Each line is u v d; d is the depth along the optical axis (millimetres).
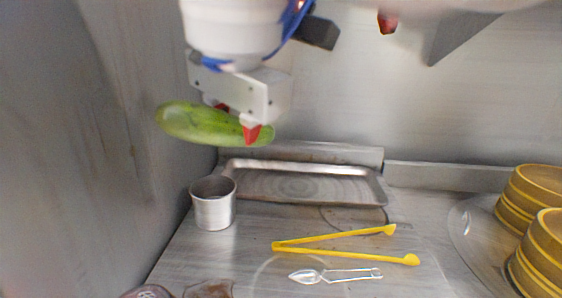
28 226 246
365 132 889
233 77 248
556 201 583
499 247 618
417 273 475
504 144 870
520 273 510
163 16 466
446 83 803
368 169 790
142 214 437
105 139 339
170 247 512
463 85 802
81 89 296
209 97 298
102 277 350
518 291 513
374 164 832
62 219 282
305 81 833
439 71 790
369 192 717
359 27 757
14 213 233
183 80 569
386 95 832
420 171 830
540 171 673
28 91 238
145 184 441
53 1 258
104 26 325
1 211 223
